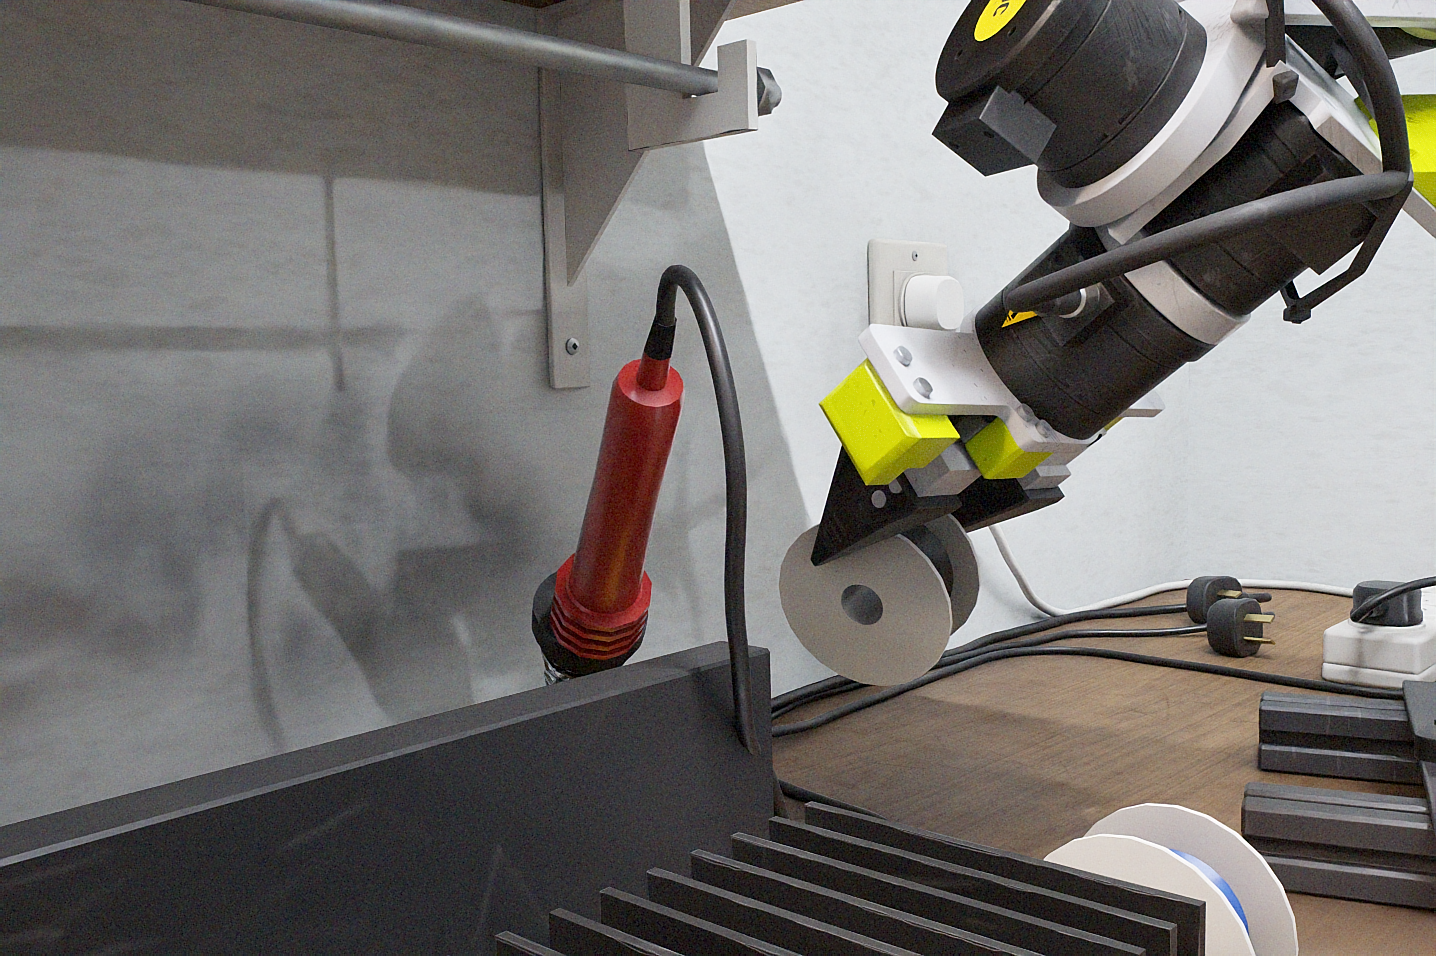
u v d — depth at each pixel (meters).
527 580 0.600
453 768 0.301
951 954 0.255
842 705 0.734
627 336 0.638
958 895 0.273
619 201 0.577
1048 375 0.397
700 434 0.678
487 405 0.579
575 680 0.350
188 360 0.481
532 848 0.319
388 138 0.537
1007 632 0.890
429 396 0.557
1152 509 1.065
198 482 0.485
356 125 0.526
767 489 0.719
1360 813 0.457
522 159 0.587
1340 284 0.362
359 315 0.531
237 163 0.491
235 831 0.262
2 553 0.438
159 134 0.469
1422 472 0.989
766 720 0.383
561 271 0.599
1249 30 0.337
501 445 0.586
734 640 0.347
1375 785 0.577
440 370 0.561
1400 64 0.976
